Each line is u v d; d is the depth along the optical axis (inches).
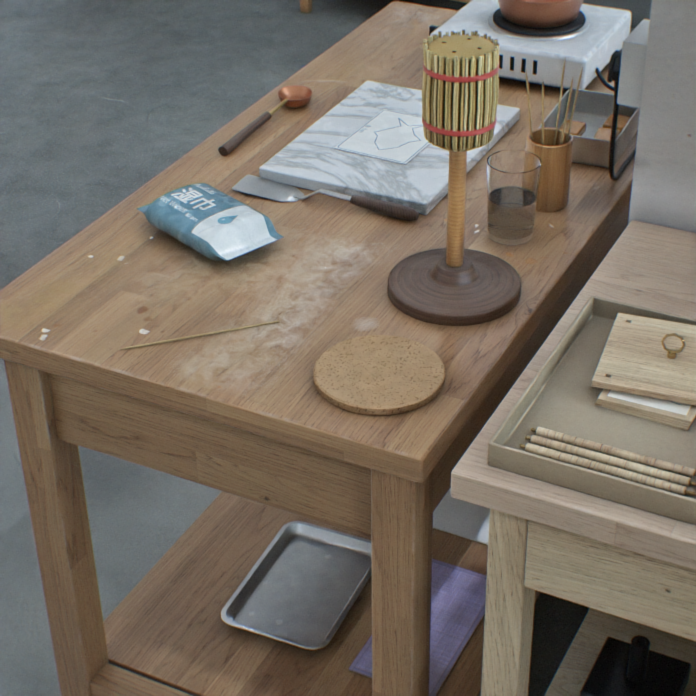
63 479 76.06
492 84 66.06
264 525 95.13
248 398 65.47
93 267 75.61
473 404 66.13
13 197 149.74
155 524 105.73
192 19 192.27
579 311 69.83
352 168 83.19
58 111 167.81
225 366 67.67
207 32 188.25
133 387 67.58
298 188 82.90
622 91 74.62
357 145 85.59
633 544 57.06
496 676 66.73
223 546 93.44
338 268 75.19
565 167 78.84
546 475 58.61
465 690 82.76
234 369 67.45
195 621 87.73
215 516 95.97
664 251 74.61
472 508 96.11
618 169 84.36
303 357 68.22
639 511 57.24
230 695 82.69
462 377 66.64
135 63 179.72
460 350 68.54
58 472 75.47
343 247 77.05
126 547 103.66
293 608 88.50
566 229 78.37
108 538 104.51
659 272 72.83
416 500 64.56
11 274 136.48
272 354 68.47
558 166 78.52
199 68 178.12
